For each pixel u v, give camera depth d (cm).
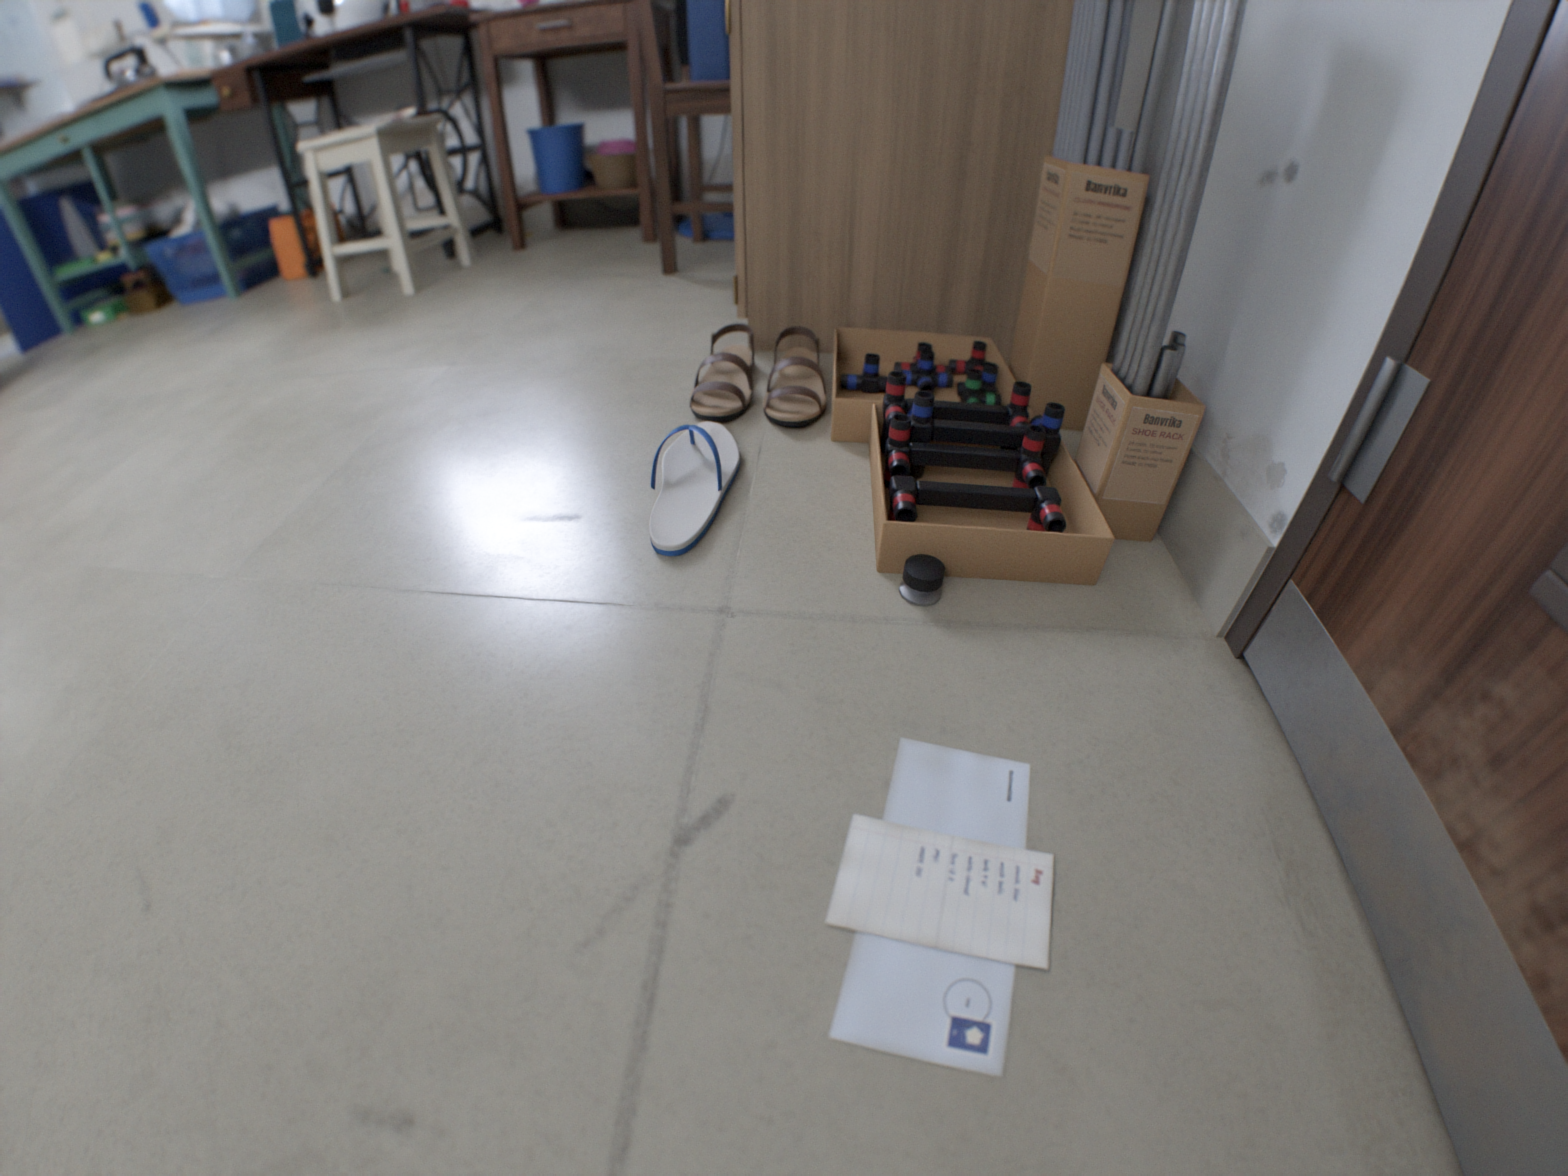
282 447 85.0
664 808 42.5
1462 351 27.0
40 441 98.5
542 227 212.8
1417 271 29.6
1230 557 52.3
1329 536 40.0
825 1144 26.9
